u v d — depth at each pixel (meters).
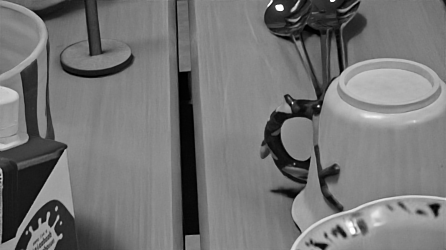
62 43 0.689
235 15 0.710
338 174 0.498
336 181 0.499
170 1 0.733
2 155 0.381
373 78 0.509
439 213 0.427
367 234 0.425
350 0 0.691
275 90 0.633
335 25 0.668
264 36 0.685
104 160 0.582
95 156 0.585
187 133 0.716
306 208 0.525
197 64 0.662
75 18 0.715
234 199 0.550
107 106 0.626
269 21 0.696
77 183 0.566
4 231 0.374
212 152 0.584
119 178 0.568
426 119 0.485
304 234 0.413
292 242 0.520
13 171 0.373
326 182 0.504
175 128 0.609
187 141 0.719
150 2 0.730
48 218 0.399
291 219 0.535
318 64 0.655
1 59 0.498
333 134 0.496
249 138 0.593
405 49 0.665
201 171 0.574
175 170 0.575
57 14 0.721
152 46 0.681
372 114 0.485
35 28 0.476
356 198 0.495
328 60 0.658
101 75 0.654
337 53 0.642
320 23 0.680
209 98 0.628
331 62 0.656
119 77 0.652
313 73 0.627
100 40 0.662
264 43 0.678
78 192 0.560
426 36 0.677
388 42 0.673
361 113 0.487
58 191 0.402
